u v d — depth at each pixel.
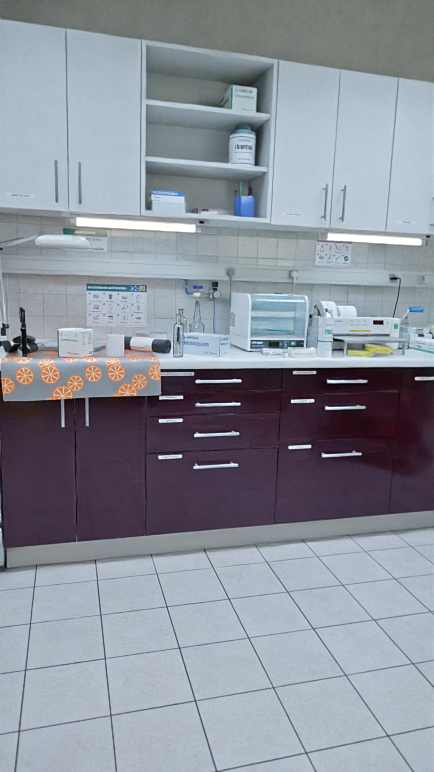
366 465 2.637
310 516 2.608
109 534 2.363
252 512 2.523
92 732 1.507
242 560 2.467
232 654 1.842
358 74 2.538
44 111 2.229
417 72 2.965
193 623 2.002
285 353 2.586
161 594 2.180
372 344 2.576
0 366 2.093
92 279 2.717
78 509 2.307
